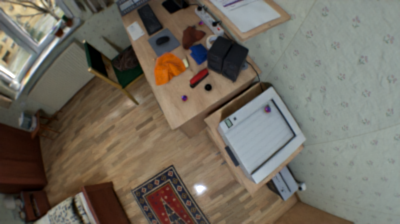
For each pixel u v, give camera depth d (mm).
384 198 282
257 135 770
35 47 860
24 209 755
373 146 351
